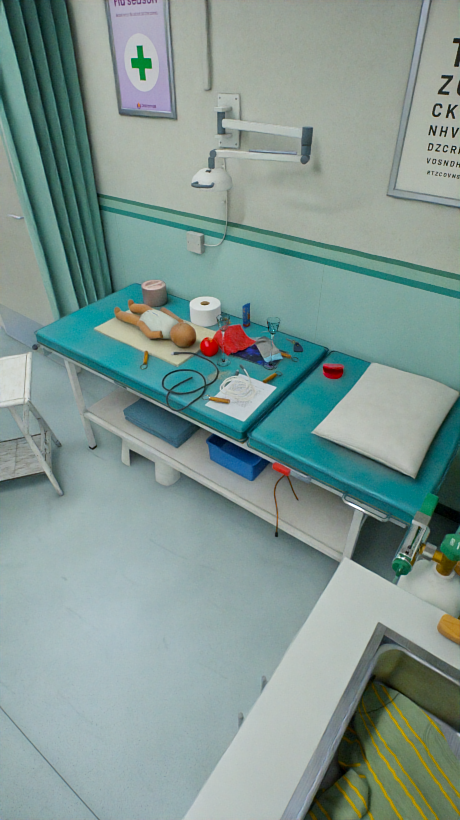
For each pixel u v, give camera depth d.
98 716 1.496
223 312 2.229
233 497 1.883
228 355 1.904
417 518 0.842
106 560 1.953
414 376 1.629
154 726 1.474
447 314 1.618
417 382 1.588
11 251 2.718
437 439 1.508
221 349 1.912
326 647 0.806
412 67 1.286
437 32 1.216
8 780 1.360
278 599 1.812
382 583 0.900
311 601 1.804
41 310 2.868
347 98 1.441
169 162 1.985
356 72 1.387
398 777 0.768
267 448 1.514
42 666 1.619
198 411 1.652
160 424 2.118
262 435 1.530
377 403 1.491
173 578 1.886
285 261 1.903
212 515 2.134
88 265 2.414
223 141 1.766
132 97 1.912
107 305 2.277
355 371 1.816
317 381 1.765
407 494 1.329
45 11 1.787
